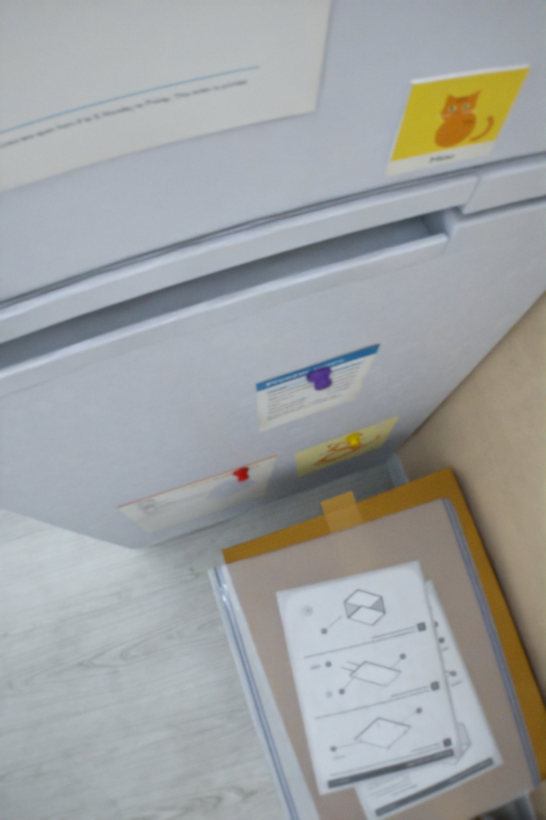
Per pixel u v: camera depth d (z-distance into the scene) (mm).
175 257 252
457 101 209
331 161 227
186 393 421
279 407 538
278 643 772
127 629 1129
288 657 767
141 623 1133
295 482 1007
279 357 418
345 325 404
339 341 430
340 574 803
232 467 712
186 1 136
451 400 826
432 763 719
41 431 389
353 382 543
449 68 193
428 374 619
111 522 782
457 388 793
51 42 133
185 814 1015
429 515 830
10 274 221
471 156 250
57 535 1183
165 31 143
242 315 337
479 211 316
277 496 1095
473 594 796
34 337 319
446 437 887
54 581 1153
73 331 320
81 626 1127
